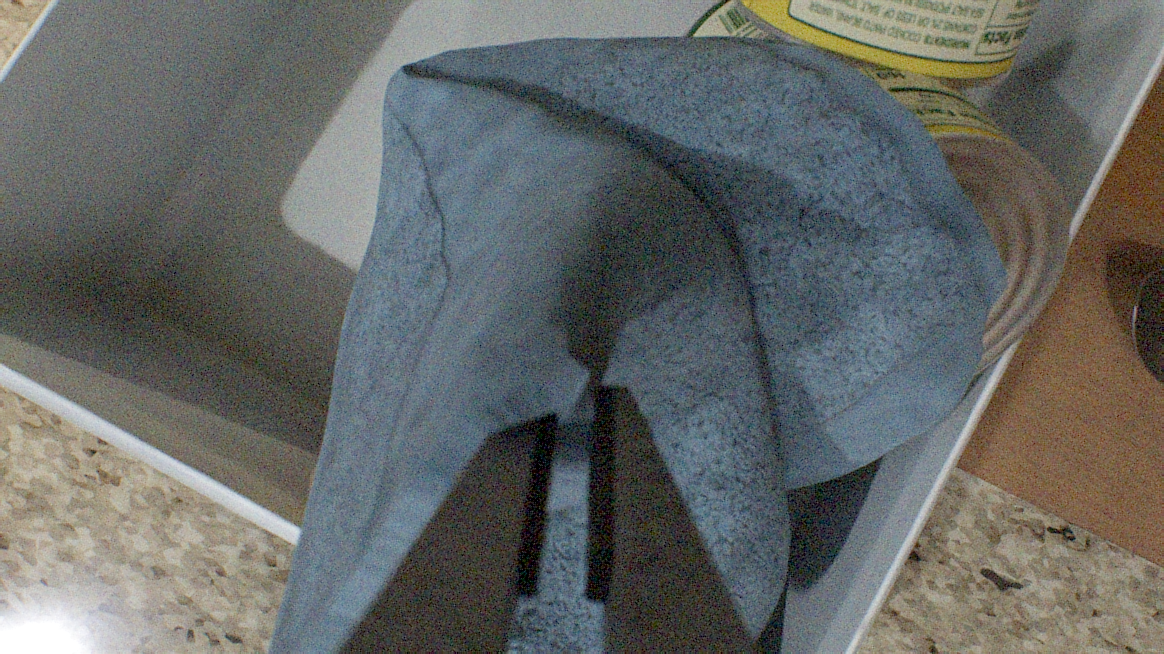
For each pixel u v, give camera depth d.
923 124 0.152
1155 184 0.289
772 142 0.153
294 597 0.112
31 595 0.244
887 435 0.188
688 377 0.138
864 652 0.271
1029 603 0.278
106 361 0.204
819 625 0.203
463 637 0.053
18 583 0.244
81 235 0.220
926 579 0.275
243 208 0.253
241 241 0.253
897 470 0.210
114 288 0.244
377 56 0.260
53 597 0.245
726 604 0.061
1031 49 0.263
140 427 0.179
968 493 0.278
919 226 0.150
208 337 0.250
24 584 0.244
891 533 0.195
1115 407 0.282
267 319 0.252
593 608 0.141
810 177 0.146
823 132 0.148
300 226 0.255
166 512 0.250
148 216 0.242
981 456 0.275
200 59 0.227
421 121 0.178
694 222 0.131
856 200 0.147
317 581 0.104
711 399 0.144
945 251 0.153
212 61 0.232
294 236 0.254
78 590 0.246
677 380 0.137
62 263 0.219
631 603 0.059
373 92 0.260
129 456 0.250
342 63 0.259
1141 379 0.284
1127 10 0.225
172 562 0.249
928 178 0.145
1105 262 0.285
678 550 0.066
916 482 0.197
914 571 0.274
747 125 0.157
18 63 0.177
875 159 0.143
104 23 0.191
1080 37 0.246
